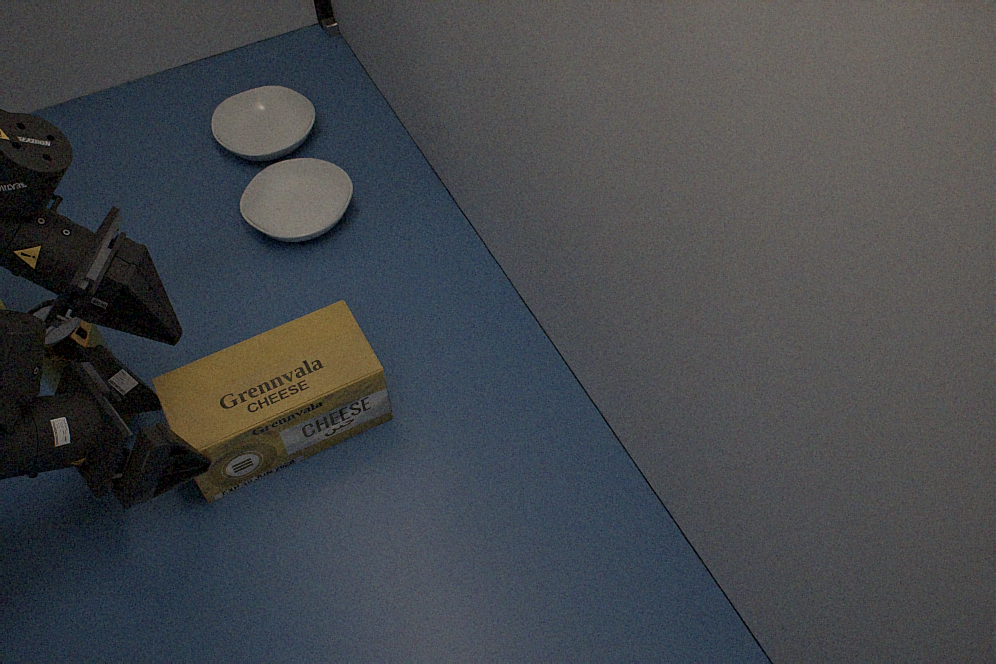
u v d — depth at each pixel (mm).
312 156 1230
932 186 442
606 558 889
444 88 1045
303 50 1366
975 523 506
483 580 879
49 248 795
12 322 728
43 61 1252
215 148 1243
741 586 825
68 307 805
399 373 1021
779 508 705
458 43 949
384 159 1224
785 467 672
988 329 444
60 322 818
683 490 862
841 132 484
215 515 924
